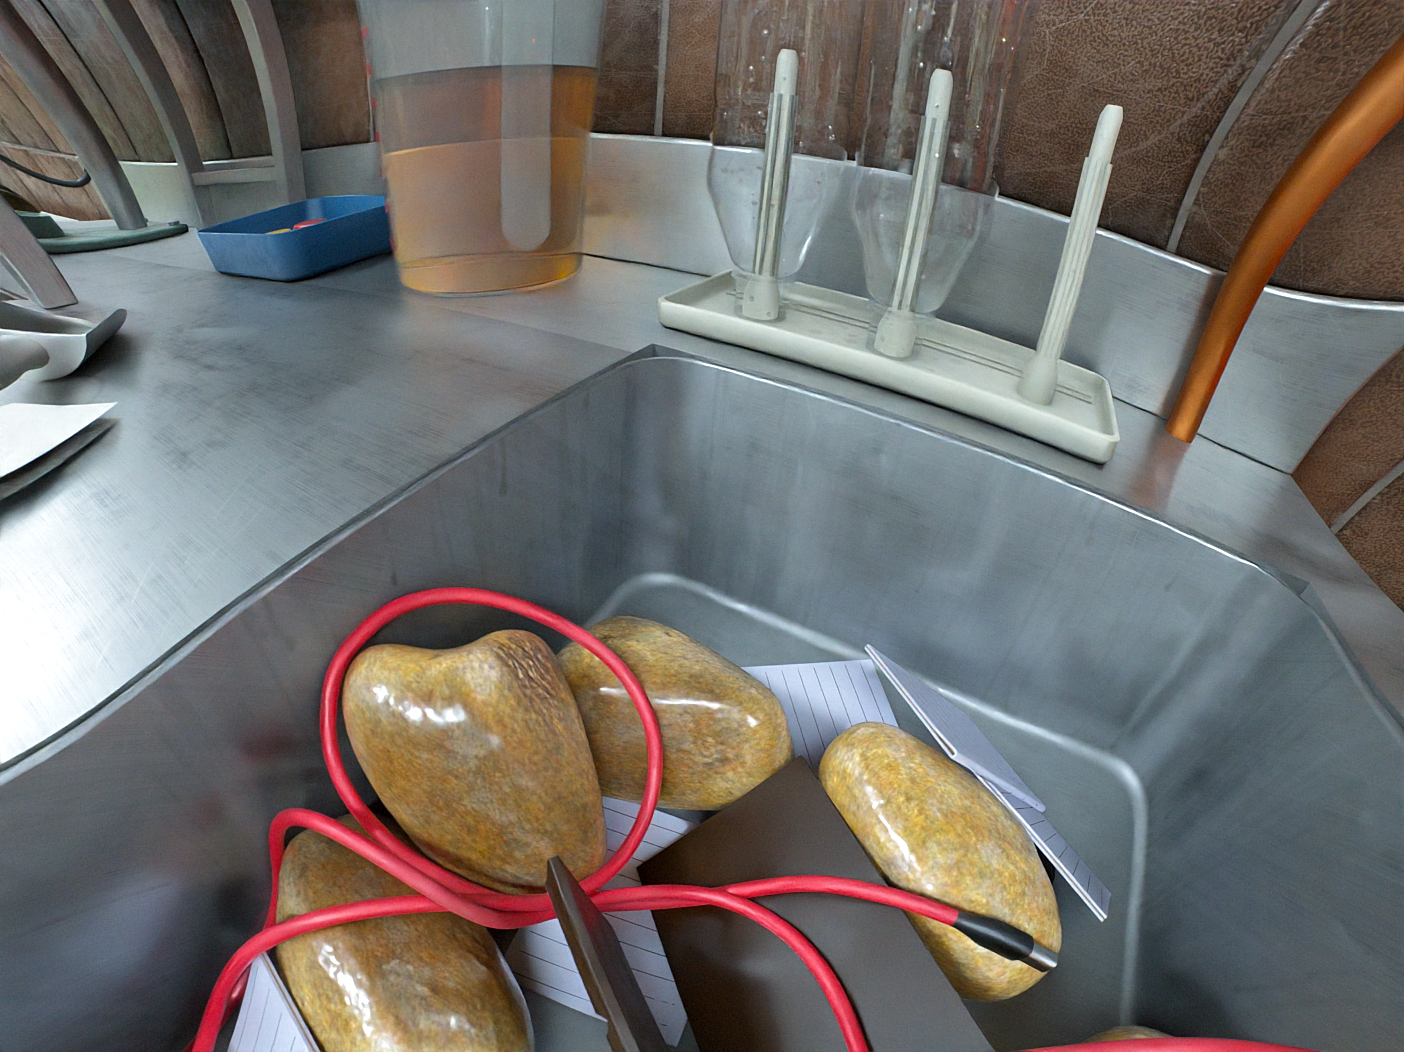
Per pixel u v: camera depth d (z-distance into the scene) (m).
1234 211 0.223
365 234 0.392
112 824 0.116
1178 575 0.206
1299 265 0.221
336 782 0.163
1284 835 0.145
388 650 0.172
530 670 0.188
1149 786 0.243
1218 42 0.201
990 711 0.286
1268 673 0.181
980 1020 0.177
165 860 0.132
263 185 0.539
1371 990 0.116
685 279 0.371
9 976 0.109
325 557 0.160
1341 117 0.178
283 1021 0.127
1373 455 0.241
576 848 0.180
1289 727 0.160
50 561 0.144
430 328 0.289
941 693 0.295
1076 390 0.277
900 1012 0.138
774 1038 0.150
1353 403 0.235
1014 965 0.151
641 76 0.336
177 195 0.640
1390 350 0.209
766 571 0.315
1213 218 0.229
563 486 0.255
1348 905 0.123
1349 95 0.178
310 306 0.324
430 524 0.194
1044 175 0.263
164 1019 0.144
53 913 0.111
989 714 0.286
